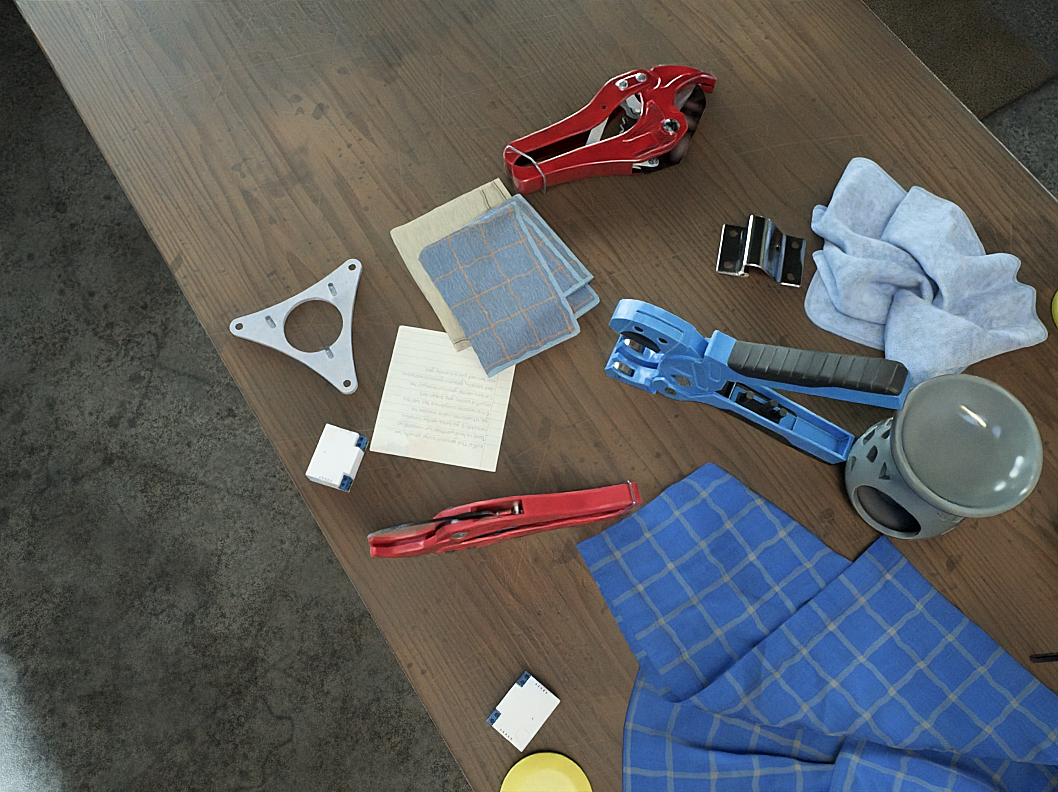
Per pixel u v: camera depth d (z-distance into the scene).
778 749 0.637
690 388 0.695
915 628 0.655
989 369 0.739
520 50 0.845
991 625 0.669
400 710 1.541
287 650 1.573
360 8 0.861
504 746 0.639
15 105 1.955
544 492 0.702
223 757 1.514
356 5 0.862
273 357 0.739
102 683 1.553
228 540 1.638
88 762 1.510
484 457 0.710
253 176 0.797
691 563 0.675
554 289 0.744
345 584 1.612
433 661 0.658
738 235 0.778
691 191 0.794
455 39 0.849
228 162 0.802
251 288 0.760
